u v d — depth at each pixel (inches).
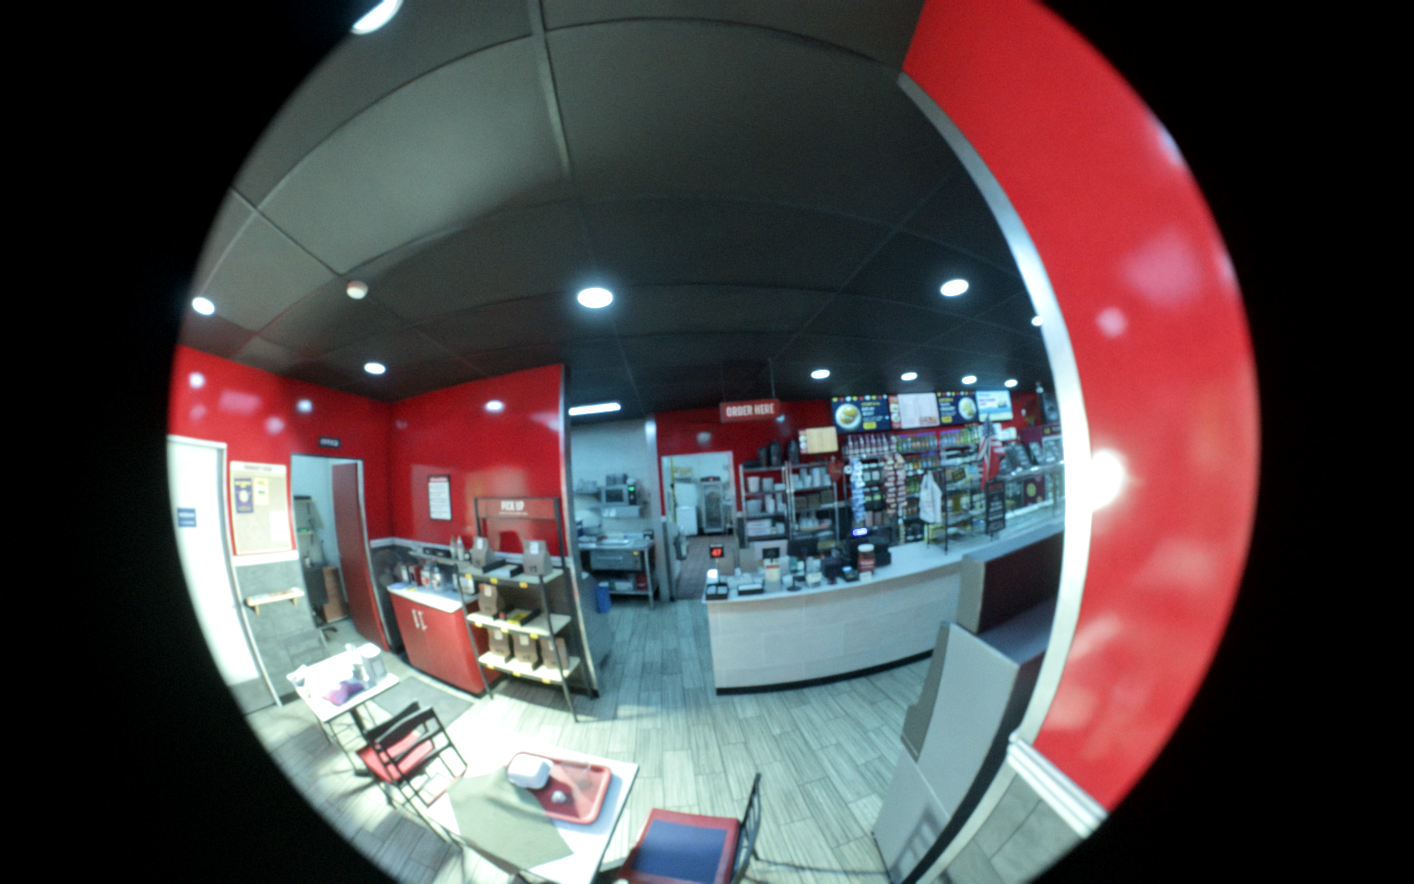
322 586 61.88
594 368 100.35
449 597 74.75
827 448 166.38
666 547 175.22
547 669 72.10
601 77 16.21
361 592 72.54
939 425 173.53
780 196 35.95
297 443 47.25
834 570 92.07
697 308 68.58
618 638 125.55
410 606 68.50
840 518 170.37
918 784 20.38
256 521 25.62
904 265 50.60
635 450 197.34
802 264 52.99
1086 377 9.79
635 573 178.84
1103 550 8.24
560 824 16.76
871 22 9.30
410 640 67.28
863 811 30.46
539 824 15.70
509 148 21.54
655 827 23.70
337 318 34.79
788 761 51.17
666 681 92.63
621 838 27.94
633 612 156.35
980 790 12.02
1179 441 3.71
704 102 21.01
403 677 60.18
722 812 36.82
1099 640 6.68
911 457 172.79
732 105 21.51
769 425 178.98
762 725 66.82
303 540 70.88
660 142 25.99
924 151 24.00
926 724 24.32
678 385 131.02
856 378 136.03
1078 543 10.20
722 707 77.02
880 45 11.63
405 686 55.92
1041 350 88.49
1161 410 4.80
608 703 77.81
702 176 32.03
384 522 86.40
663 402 159.42
